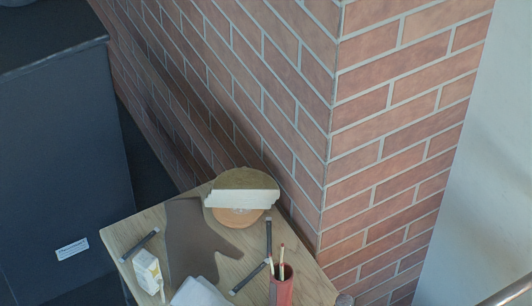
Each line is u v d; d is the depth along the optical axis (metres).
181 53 2.045
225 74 1.815
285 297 1.566
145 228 1.758
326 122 1.450
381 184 1.700
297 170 1.661
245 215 1.761
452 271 1.998
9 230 2.055
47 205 2.067
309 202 1.671
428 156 1.724
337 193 1.631
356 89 1.419
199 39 1.877
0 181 1.920
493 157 1.659
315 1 1.305
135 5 2.242
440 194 1.883
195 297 1.634
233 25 1.662
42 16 1.812
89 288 2.388
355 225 1.766
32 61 1.720
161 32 2.122
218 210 1.769
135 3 2.234
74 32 1.777
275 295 1.558
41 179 1.991
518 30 1.433
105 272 2.402
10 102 1.772
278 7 1.436
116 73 2.778
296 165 1.655
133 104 2.729
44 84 1.789
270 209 1.793
